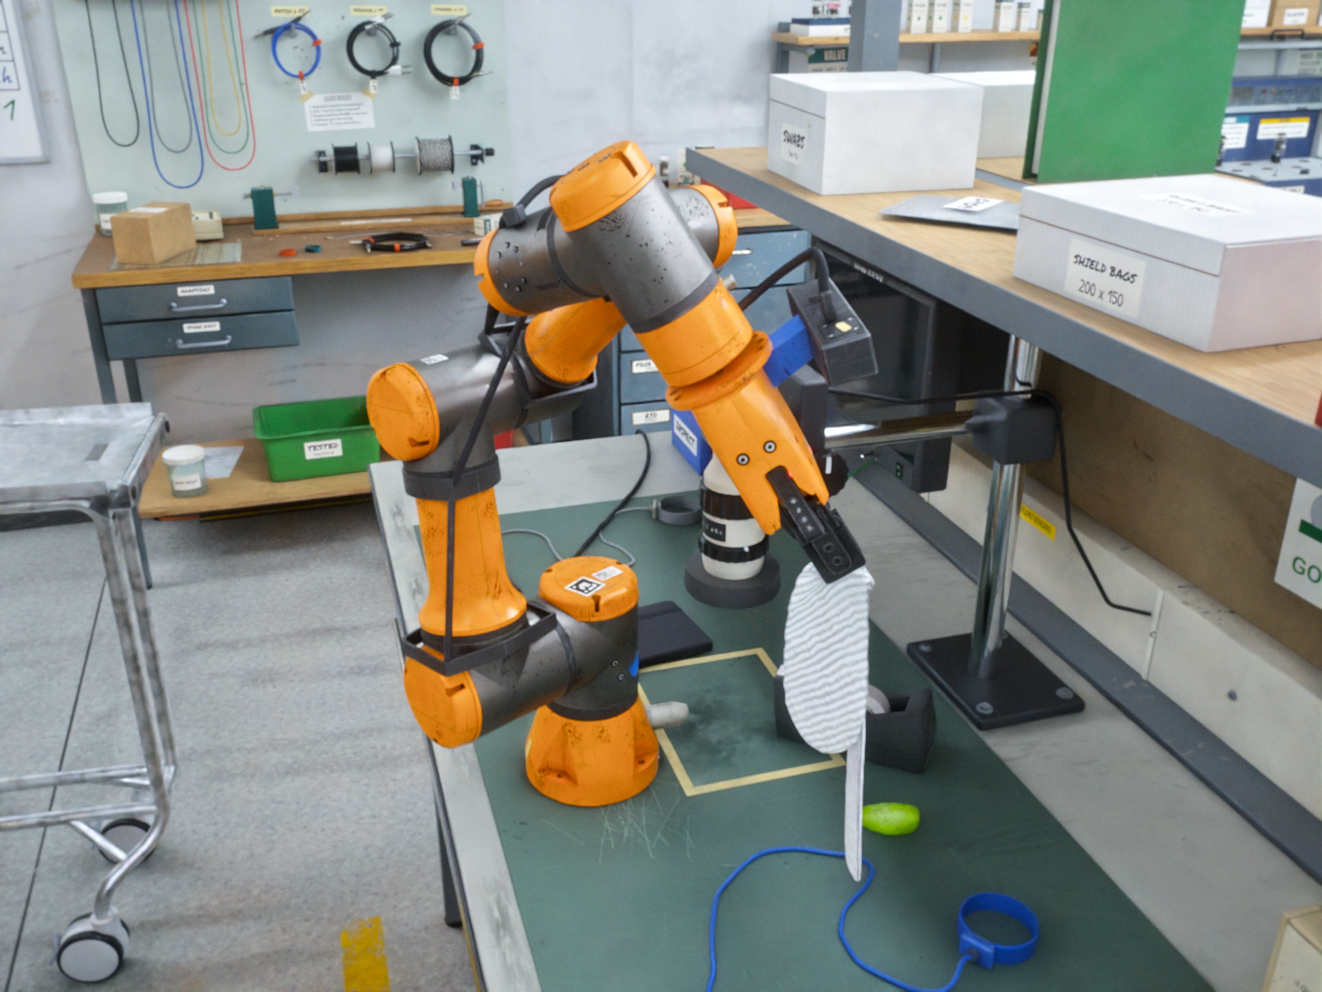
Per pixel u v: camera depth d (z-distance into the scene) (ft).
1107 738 3.959
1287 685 3.618
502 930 3.177
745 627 4.589
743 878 3.343
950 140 4.715
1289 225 2.896
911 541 5.285
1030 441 3.778
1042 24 4.774
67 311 11.421
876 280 4.679
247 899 7.369
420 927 7.157
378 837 7.884
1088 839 3.507
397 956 6.950
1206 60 4.908
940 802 3.643
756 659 4.380
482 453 3.080
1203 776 3.762
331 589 10.959
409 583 4.927
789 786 3.712
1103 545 4.416
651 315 2.312
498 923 3.197
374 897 7.384
